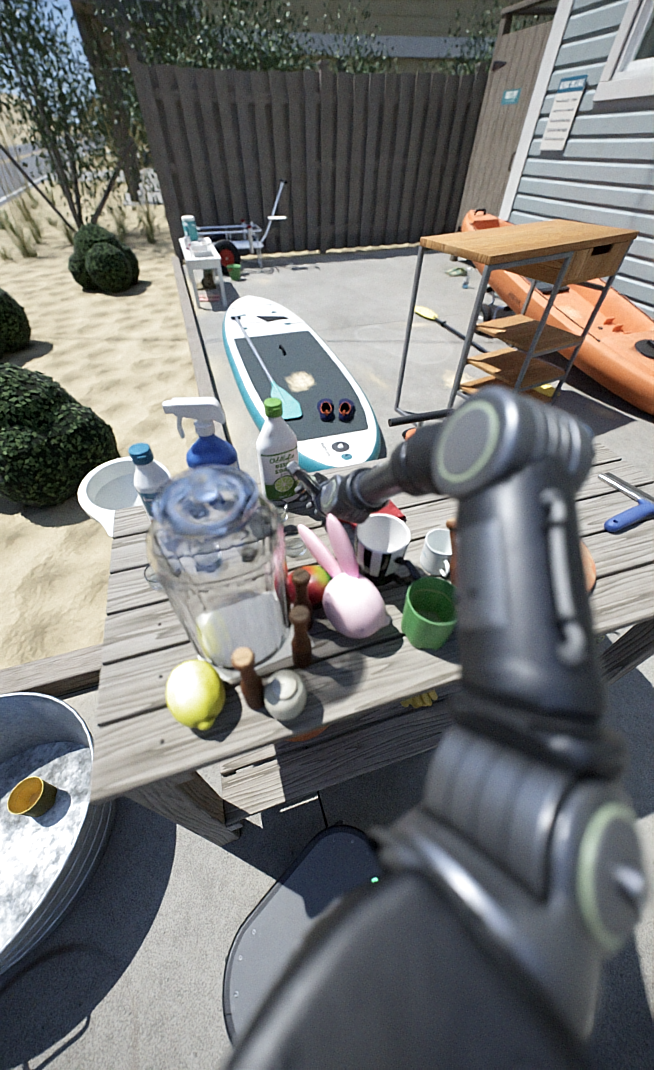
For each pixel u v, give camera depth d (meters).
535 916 0.178
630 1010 0.894
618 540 0.783
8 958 0.828
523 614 0.233
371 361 3.314
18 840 1.087
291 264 5.696
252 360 2.962
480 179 4.959
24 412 1.797
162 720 0.547
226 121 4.908
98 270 4.442
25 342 3.455
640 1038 0.871
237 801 0.946
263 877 1.031
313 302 4.450
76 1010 0.893
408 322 2.310
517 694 0.222
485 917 0.178
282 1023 0.145
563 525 0.239
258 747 0.532
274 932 0.792
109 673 0.595
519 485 0.259
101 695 0.572
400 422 1.452
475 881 0.193
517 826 0.202
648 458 2.322
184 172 5.101
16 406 1.777
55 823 1.111
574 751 0.203
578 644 0.217
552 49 3.421
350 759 1.007
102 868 1.048
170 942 0.956
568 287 3.270
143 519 0.830
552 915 0.180
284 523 0.820
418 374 3.134
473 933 0.161
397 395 2.641
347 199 5.845
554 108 3.476
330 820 1.113
